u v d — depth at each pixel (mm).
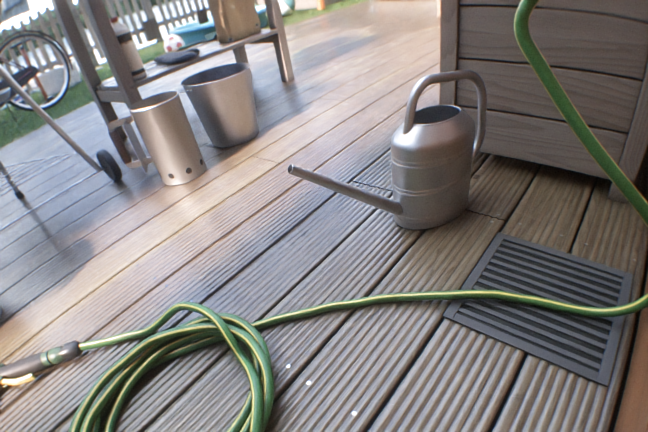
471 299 676
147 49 4549
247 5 1682
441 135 710
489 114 903
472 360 586
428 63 1874
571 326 596
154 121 1083
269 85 1992
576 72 717
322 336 668
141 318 778
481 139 852
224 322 637
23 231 1204
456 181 785
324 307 699
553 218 810
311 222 944
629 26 593
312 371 618
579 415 490
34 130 2400
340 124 1399
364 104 1525
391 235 853
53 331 793
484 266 728
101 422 592
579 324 594
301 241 891
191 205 1114
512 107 855
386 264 783
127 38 1315
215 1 1587
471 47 826
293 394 591
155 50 4273
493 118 903
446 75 694
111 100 1506
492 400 532
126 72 1325
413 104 691
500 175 974
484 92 772
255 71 2323
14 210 1365
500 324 622
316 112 1545
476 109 917
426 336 634
